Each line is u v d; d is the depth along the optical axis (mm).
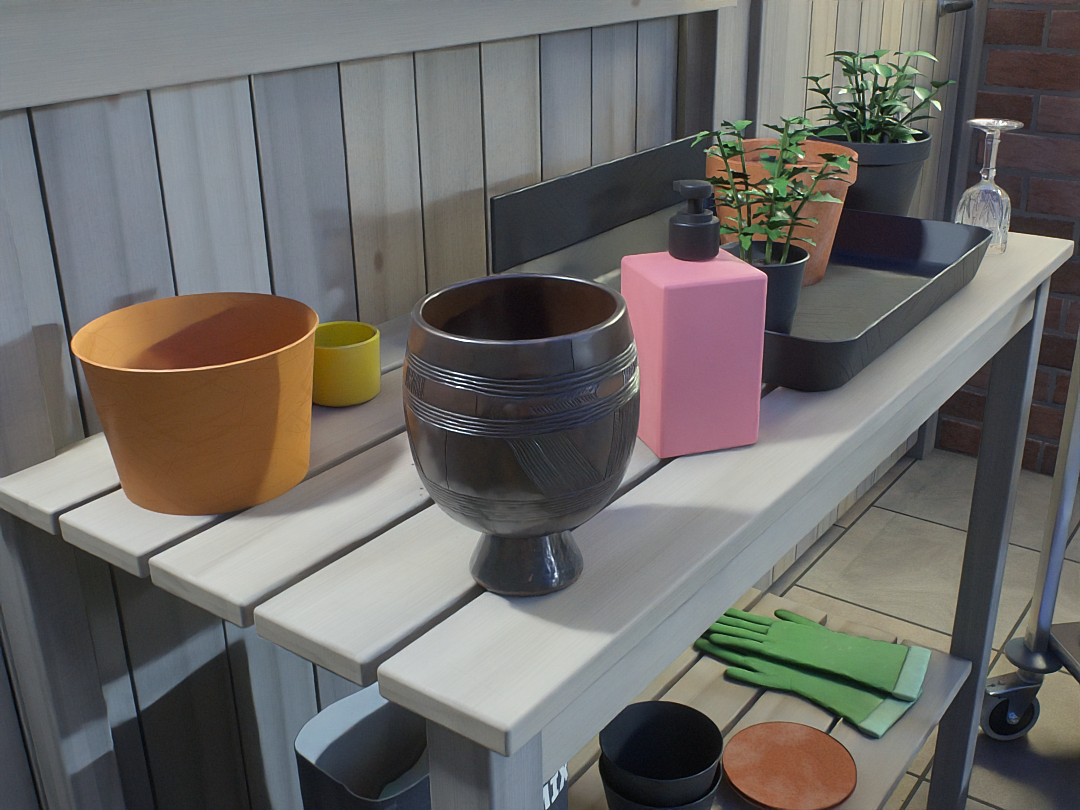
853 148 1271
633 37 1397
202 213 944
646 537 702
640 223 1244
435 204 1174
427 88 1127
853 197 1302
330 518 730
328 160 1041
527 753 593
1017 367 1359
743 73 1643
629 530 710
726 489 759
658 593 644
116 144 865
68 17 755
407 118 1112
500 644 600
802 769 1311
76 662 871
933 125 2351
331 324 925
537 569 639
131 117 870
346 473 789
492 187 1240
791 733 1360
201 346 826
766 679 1474
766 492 754
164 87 889
